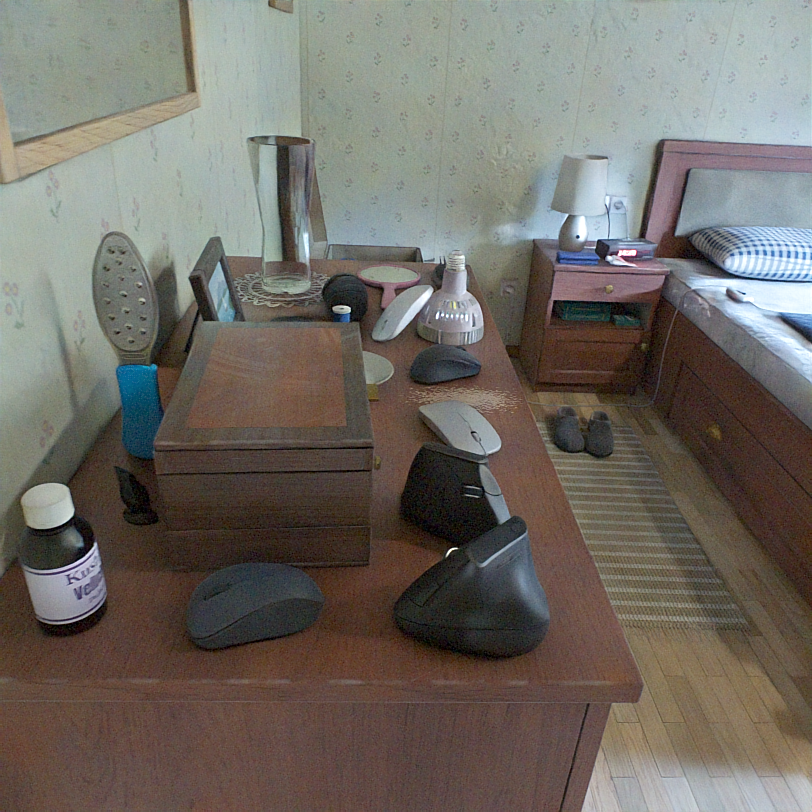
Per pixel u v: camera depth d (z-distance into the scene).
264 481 0.517
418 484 0.595
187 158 1.057
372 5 2.519
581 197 2.620
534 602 0.490
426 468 0.587
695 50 2.626
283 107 2.167
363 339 0.992
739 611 1.805
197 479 0.510
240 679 0.463
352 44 2.577
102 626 0.497
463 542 0.587
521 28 2.571
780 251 2.572
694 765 1.411
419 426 0.776
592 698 0.481
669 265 2.817
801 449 1.837
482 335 1.018
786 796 1.361
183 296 1.055
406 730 0.509
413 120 2.710
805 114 2.749
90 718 0.491
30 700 0.463
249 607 0.477
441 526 0.593
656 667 1.631
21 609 0.508
